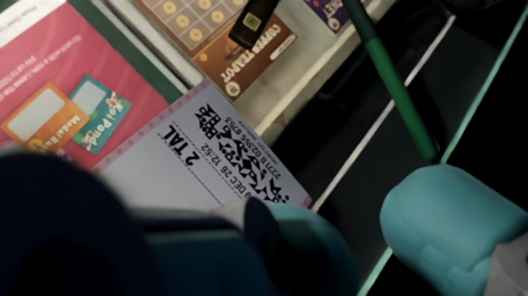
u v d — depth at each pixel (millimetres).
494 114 1162
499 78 1220
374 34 263
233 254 50
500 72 1235
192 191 198
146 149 195
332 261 69
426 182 96
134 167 191
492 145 1204
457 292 86
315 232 72
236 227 58
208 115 215
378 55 263
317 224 75
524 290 73
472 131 1268
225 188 206
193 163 202
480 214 87
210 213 57
